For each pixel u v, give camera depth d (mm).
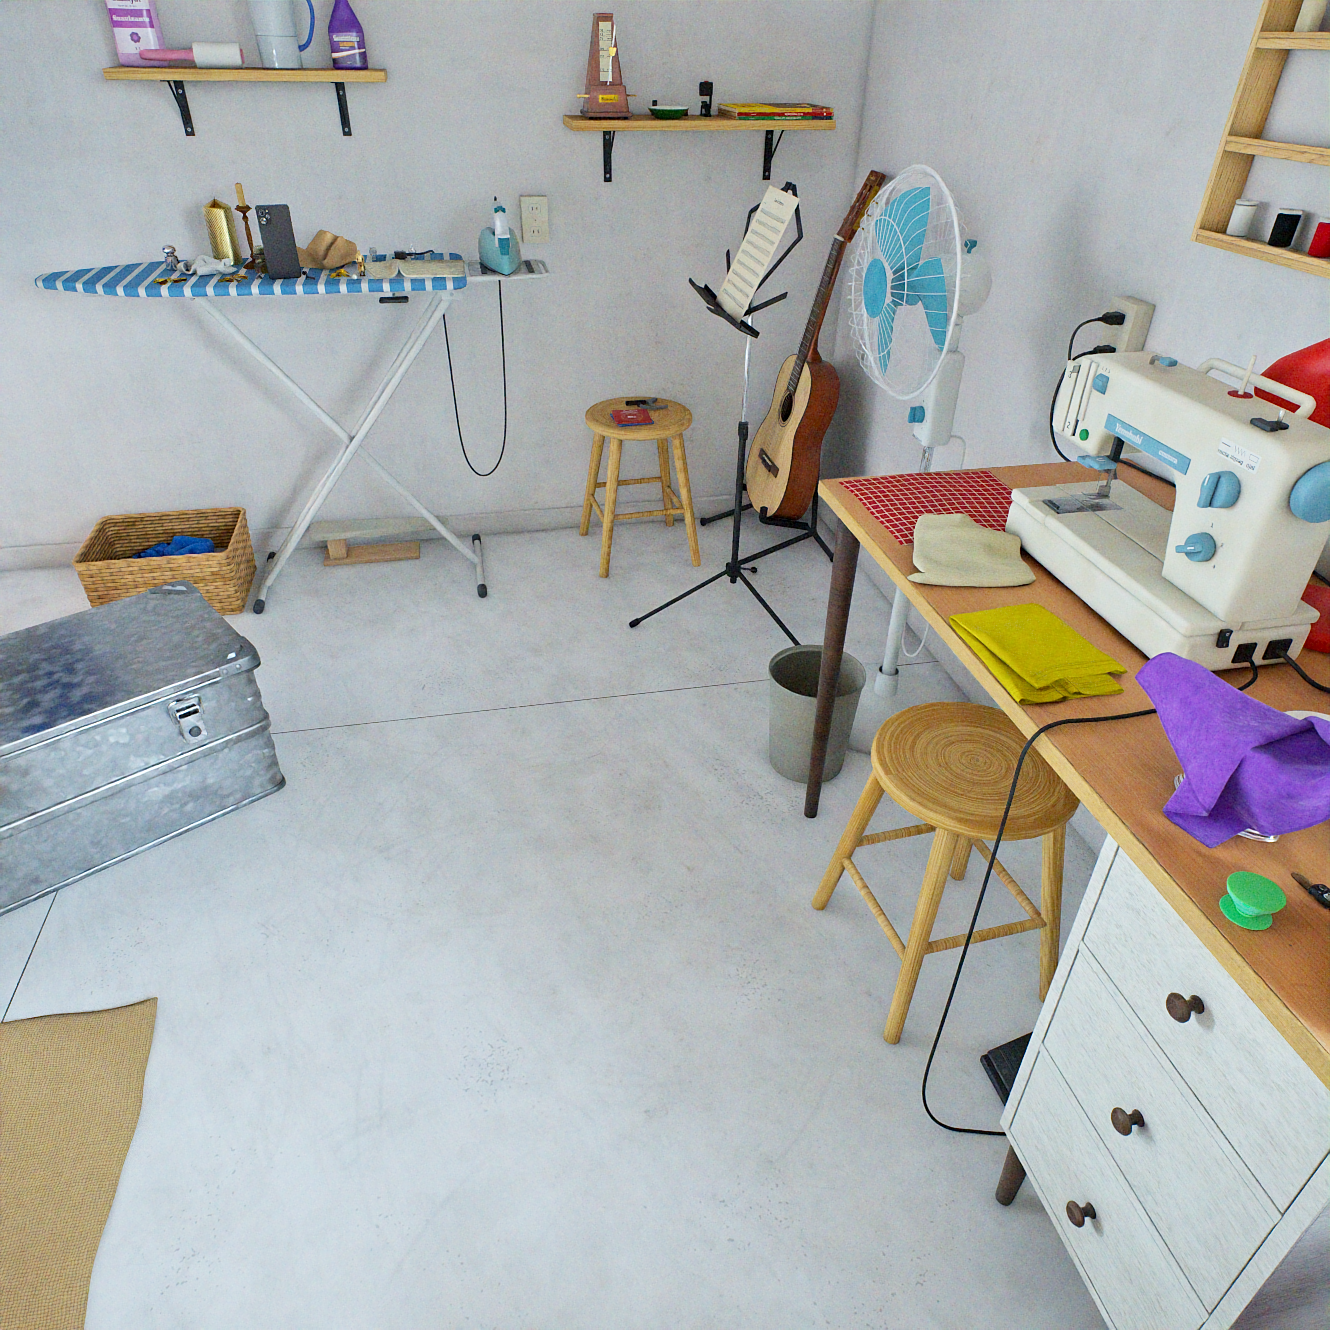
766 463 2968
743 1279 1283
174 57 2201
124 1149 1411
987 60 2072
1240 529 1063
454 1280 1278
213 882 1861
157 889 1844
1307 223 1350
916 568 1384
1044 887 1534
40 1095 1486
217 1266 1289
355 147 2494
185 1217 1341
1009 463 2142
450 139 2527
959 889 1869
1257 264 1439
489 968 1699
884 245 1723
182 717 1862
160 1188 1374
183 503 2909
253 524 2988
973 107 2143
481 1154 1419
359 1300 1257
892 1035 1572
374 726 2279
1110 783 992
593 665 2509
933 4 2266
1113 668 1152
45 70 2284
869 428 2858
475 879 1875
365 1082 1513
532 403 2956
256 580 2868
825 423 2789
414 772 2141
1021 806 1408
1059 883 1520
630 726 2292
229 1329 1228
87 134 2367
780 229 2085
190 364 2699
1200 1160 919
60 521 2865
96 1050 1549
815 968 1707
